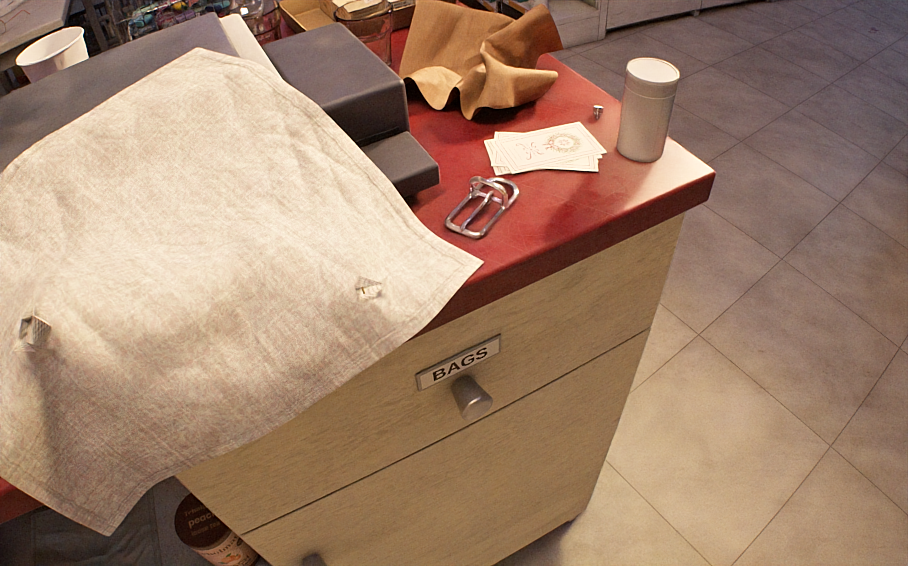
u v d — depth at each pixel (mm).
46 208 363
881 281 1563
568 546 1136
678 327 1497
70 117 408
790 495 1160
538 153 485
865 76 2460
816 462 1206
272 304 352
